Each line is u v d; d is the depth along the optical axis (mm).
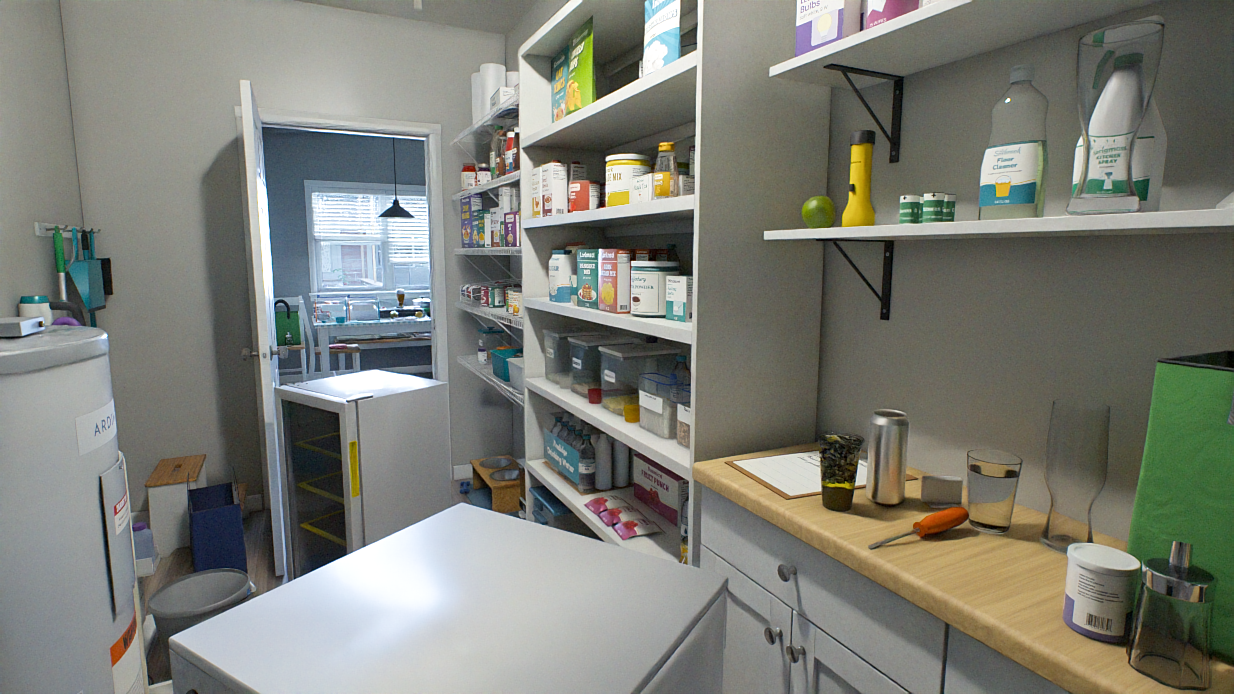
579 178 2256
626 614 921
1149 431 766
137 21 2935
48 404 917
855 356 1487
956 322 1253
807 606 1123
